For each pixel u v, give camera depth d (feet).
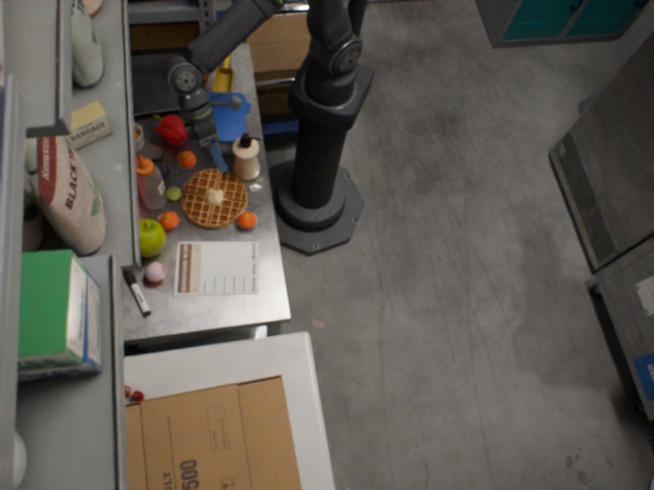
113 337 2.372
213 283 4.827
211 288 4.807
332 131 6.161
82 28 3.371
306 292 7.820
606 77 10.000
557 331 7.976
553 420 7.466
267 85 7.634
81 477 2.151
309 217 7.773
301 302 7.755
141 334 4.597
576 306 8.162
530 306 8.086
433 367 7.583
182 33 5.913
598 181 7.938
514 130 9.318
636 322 7.216
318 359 7.465
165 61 5.624
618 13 9.649
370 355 7.559
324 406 7.232
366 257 8.126
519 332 7.911
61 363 2.036
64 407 2.243
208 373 4.528
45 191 2.616
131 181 3.505
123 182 3.496
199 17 5.575
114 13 4.019
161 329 4.630
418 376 7.513
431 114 9.272
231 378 4.531
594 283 8.341
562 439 7.379
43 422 2.214
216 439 3.715
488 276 8.207
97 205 3.136
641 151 7.067
